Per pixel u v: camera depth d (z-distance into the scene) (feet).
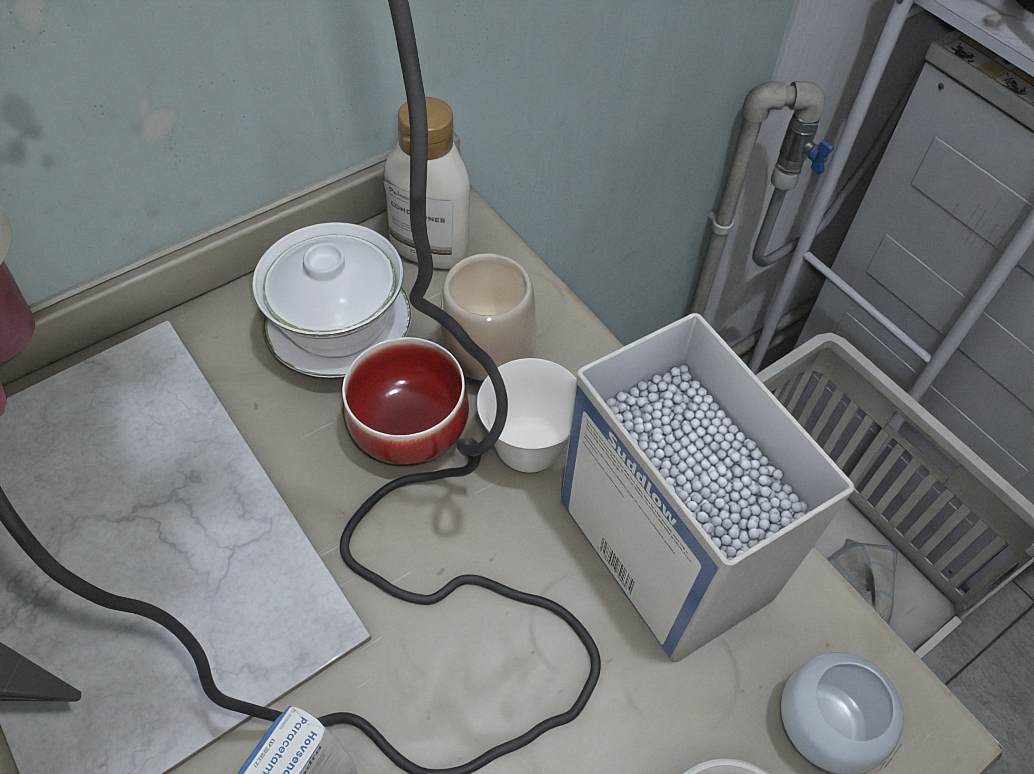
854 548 3.933
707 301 4.262
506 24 2.257
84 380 2.044
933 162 3.350
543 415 1.993
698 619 1.515
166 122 1.881
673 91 2.888
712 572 1.366
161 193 2.000
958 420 3.875
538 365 1.898
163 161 1.944
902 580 3.927
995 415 3.689
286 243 2.045
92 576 1.770
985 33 2.873
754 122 3.143
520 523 1.886
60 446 1.941
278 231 2.224
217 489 1.890
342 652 1.695
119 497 1.873
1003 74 3.004
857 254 3.923
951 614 3.840
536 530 1.877
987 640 4.711
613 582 1.814
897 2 3.015
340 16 1.951
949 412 3.898
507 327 1.878
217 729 1.607
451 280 1.937
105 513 1.851
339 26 1.968
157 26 1.721
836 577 1.830
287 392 2.065
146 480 1.898
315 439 1.994
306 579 1.778
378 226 2.381
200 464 1.924
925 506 4.330
